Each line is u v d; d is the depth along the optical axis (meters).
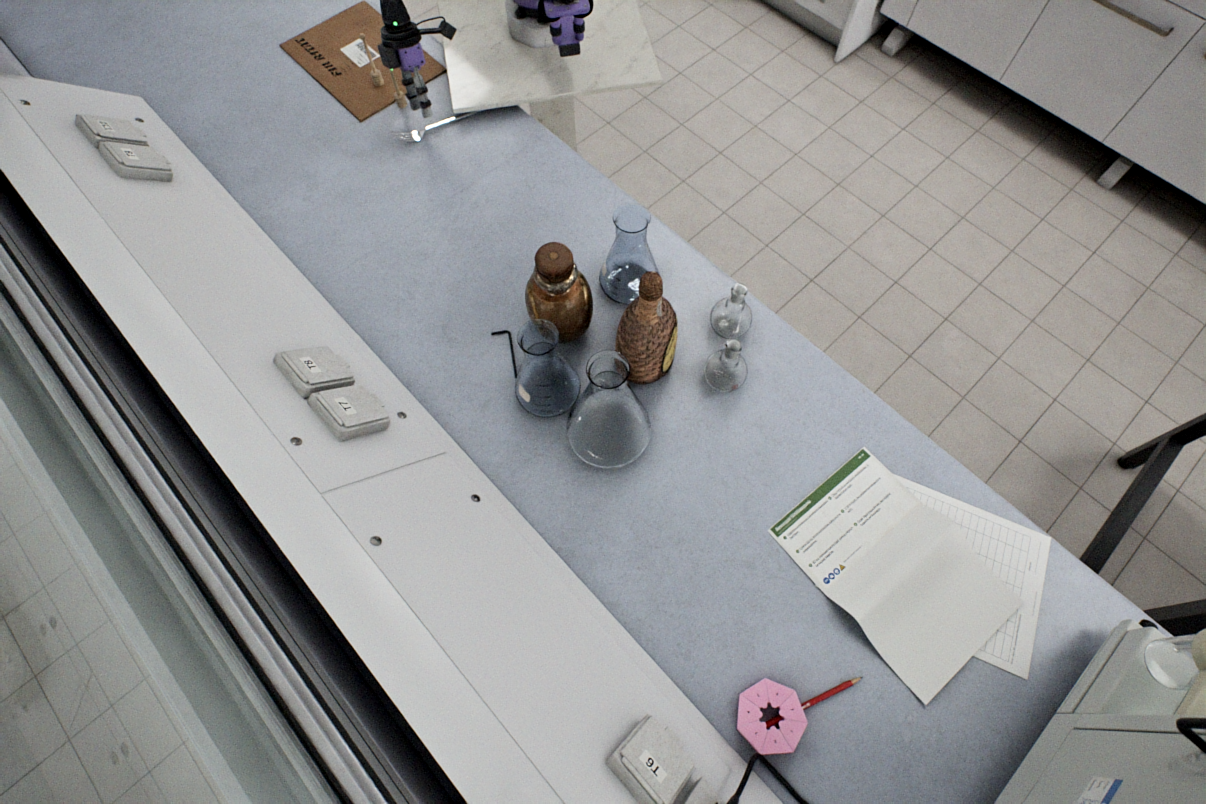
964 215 2.369
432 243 1.207
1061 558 0.967
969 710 0.881
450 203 1.247
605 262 1.114
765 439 1.045
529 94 1.326
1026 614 0.932
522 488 1.010
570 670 0.819
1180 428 1.756
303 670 0.716
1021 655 0.909
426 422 1.038
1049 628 0.925
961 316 2.187
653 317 0.975
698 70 2.684
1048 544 0.974
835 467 1.026
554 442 1.042
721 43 2.754
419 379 1.089
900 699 0.886
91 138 1.144
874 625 0.909
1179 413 2.040
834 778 0.847
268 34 1.448
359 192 1.258
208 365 0.900
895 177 2.444
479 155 1.299
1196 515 1.903
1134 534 1.879
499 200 1.250
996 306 2.204
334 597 0.762
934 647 0.912
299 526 0.797
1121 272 2.265
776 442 1.043
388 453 0.943
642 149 2.499
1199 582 1.822
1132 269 2.271
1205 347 2.140
